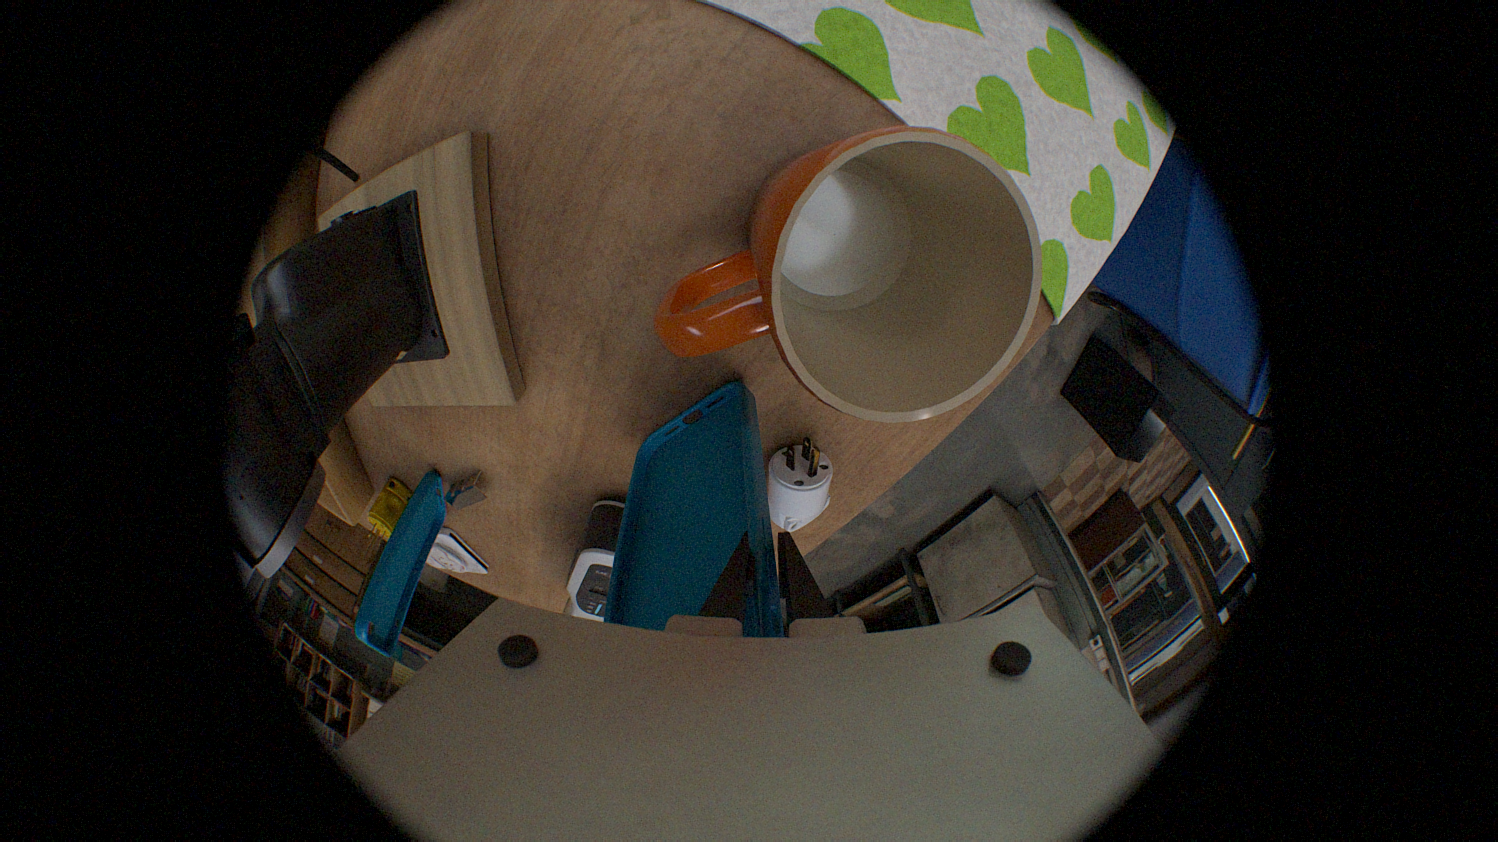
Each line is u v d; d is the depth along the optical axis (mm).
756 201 112
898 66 81
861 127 107
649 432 211
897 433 224
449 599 1483
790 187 62
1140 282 360
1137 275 359
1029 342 178
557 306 154
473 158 86
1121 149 71
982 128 95
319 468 64
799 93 97
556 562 317
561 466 227
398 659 932
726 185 125
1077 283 140
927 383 102
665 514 166
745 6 64
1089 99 58
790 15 68
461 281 120
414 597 1317
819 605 72
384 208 75
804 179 56
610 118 99
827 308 155
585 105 92
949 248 105
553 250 135
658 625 122
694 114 102
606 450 219
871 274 149
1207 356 233
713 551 131
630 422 206
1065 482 1717
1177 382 683
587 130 100
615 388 189
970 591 1444
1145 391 729
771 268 67
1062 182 103
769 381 193
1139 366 974
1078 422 1352
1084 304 914
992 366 87
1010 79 71
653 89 92
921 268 127
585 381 184
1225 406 366
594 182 117
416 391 155
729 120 105
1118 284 447
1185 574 1660
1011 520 1439
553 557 310
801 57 85
